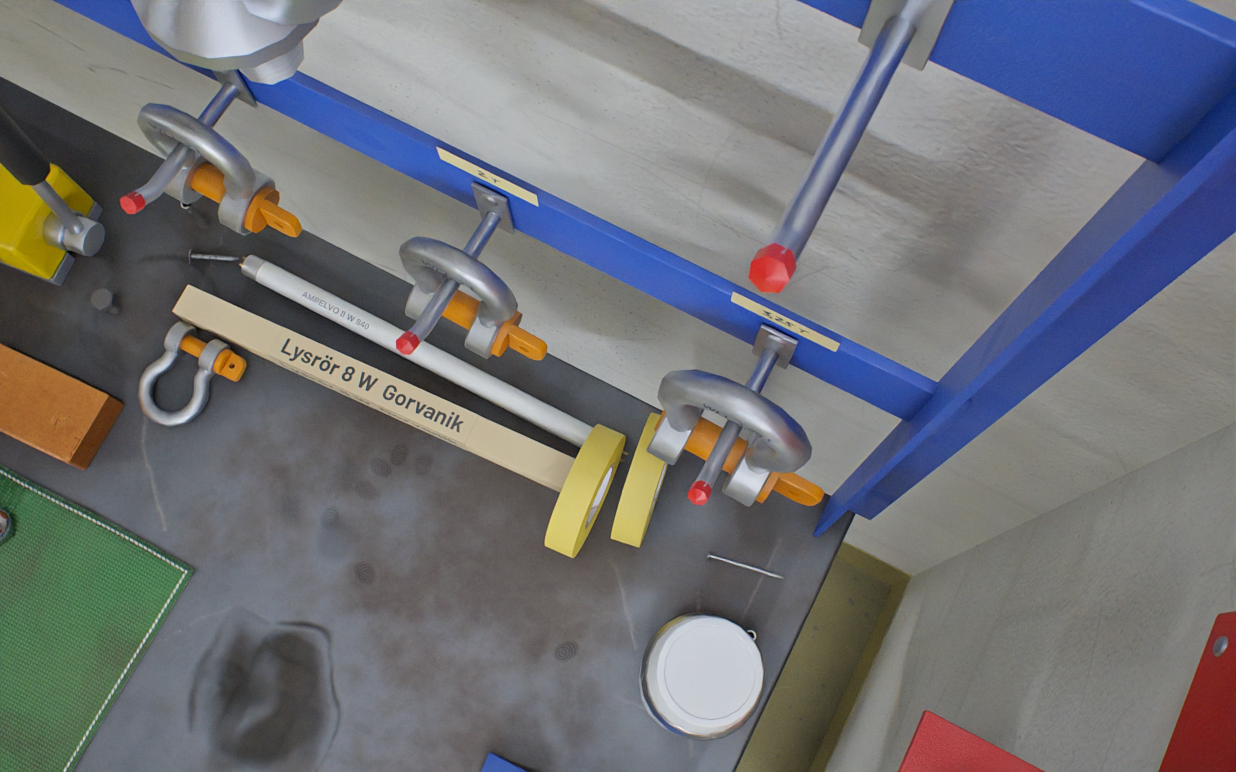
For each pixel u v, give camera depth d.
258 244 0.833
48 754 0.739
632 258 0.532
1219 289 0.595
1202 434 0.751
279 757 0.741
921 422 0.502
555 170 0.878
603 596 0.770
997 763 0.540
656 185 0.814
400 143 0.544
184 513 0.782
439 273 0.577
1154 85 0.266
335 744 0.744
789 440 0.520
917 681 1.206
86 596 0.765
